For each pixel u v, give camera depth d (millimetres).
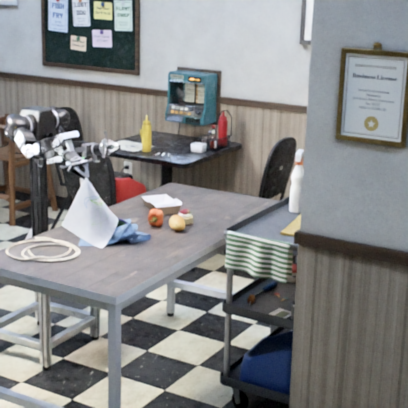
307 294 3033
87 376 4148
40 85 6708
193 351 4440
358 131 2798
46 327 4127
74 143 5006
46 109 4111
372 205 2838
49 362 4197
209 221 4031
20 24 6680
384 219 2828
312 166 2918
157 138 5967
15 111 6901
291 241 3630
